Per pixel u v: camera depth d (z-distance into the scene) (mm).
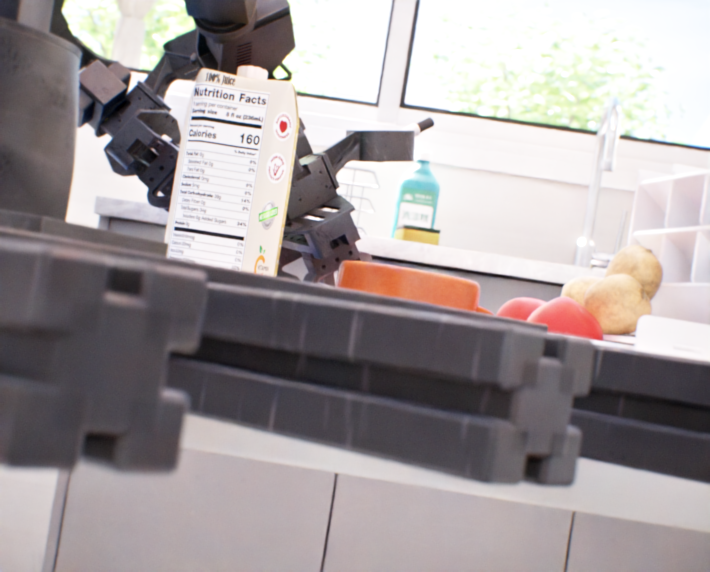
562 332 1047
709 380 474
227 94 991
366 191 2985
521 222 2964
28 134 557
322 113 3057
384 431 380
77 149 3023
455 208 2973
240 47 1040
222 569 2410
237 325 421
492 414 366
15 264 259
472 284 985
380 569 2395
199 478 2418
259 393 412
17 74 549
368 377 395
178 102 3011
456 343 368
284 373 416
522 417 364
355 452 387
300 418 400
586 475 570
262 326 414
